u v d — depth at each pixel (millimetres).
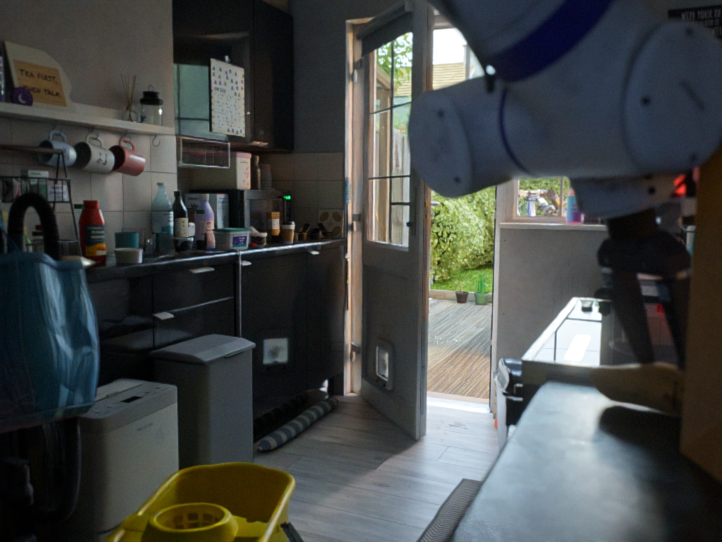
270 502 1707
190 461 2197
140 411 1862
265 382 2973
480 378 4160
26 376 1192
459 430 3223
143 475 1888
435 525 2274
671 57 414
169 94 2718
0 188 1875
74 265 1328
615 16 404
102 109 2384
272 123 3505
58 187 2027
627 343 968
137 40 2539
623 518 467
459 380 4137
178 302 2397
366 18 3501
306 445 3010
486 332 5599
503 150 541
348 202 3671
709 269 553
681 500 496
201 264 2476
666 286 623
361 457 2877
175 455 2018
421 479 2658
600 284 3131
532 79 427
